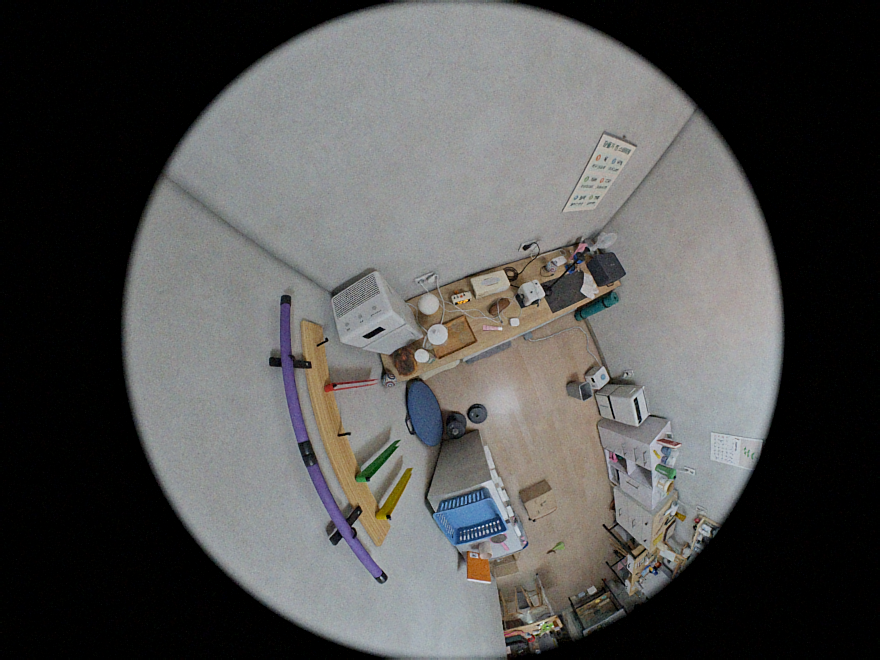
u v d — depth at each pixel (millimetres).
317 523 184
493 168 421
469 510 649
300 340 435
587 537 923
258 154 118
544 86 148
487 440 1463
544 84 143
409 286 969
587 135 282
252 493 108
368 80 105
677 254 476
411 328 767
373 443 587
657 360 821
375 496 416
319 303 593
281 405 285
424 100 183
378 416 727
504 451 1420
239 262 232
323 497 218
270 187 200
